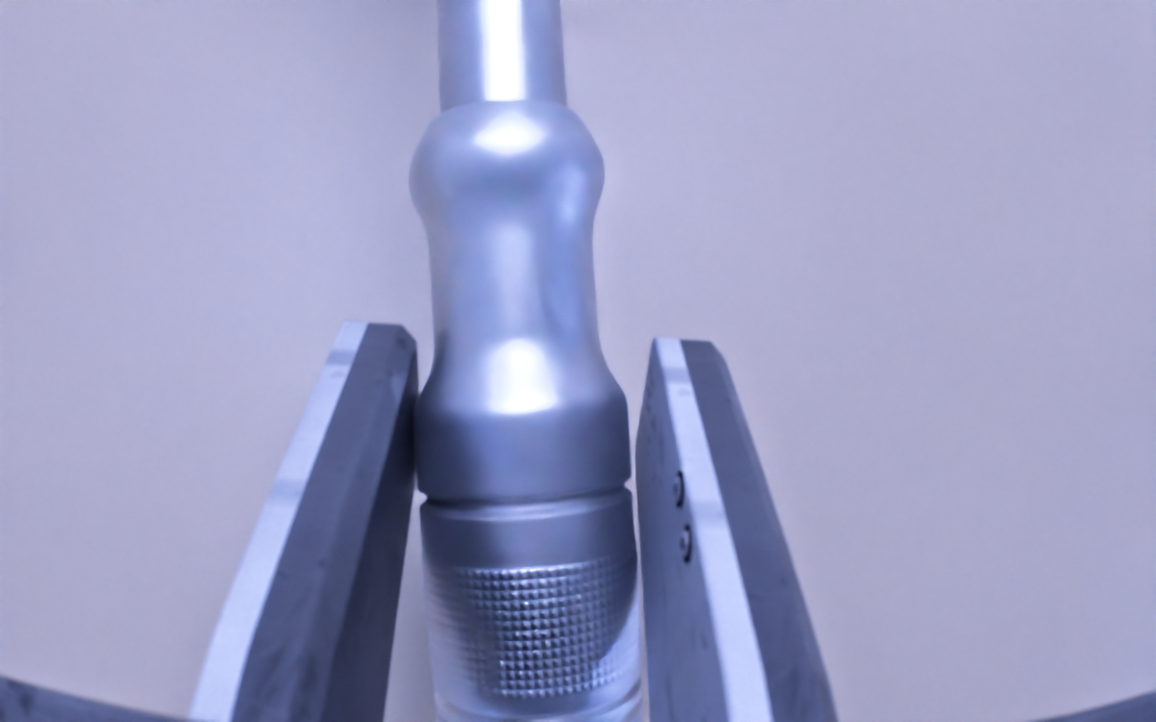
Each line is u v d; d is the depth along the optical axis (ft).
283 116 0.527
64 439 0.452
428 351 0.497
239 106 0.525
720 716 0.181
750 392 0.516
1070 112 0.630
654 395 0.313
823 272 0.546
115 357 0.470
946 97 0.608
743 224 0.548
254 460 0.466
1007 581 0.504
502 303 0.294
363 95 0.538
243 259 0.497
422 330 0.500
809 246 0.550
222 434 0.467
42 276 0.476
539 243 0.297
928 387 0.534
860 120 0.587
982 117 0.608
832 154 0.574
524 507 0.286
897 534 0.503
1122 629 0.505
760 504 0.236
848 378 0.528
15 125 0.501
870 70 0.603
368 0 0.561
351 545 0.216
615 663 0.294
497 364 0.292
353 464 0.240
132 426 0.460
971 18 0.641
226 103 0.525
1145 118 0.652
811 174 0.567
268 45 0.541
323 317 0.494
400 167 0.527
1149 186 0.626
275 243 0.503
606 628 0.292
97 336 0.471
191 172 0.508
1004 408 0.538
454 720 0.295
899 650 0.483
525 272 0.295
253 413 0.473
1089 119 0.633
